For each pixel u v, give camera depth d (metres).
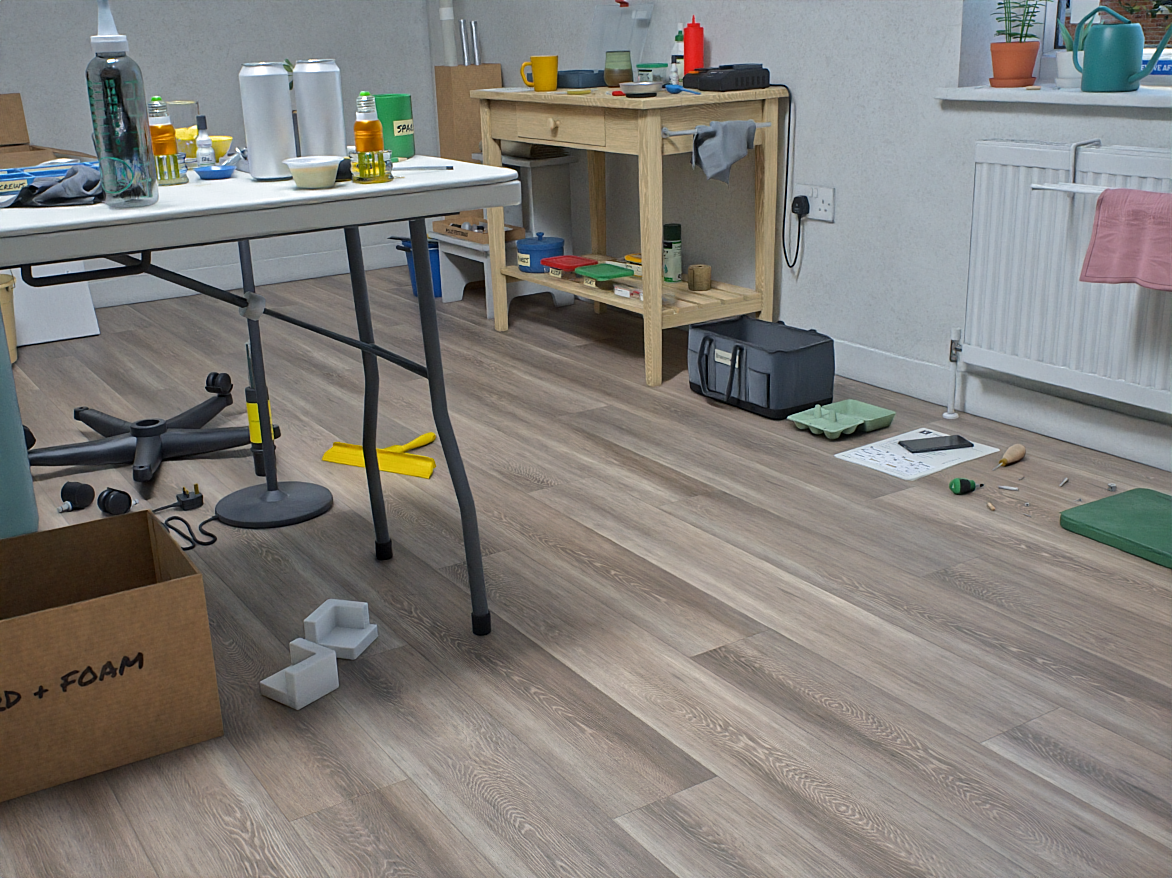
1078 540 2.365
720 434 3.028
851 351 3.406
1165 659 1.933
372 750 1.771
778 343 3.332
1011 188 2.776
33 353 4.052
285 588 2.291
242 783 1.707
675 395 3.349
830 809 1.603
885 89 3.147
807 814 1.595
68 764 1.720
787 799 1.627
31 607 1.935
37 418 3.365
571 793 1.656
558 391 3.426
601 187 4.165
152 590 1.715
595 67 4.015
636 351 3.799
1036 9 2.978
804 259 3.513
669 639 2.050
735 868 1.500
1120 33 2.591
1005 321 2.866
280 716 1.868
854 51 3.208
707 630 2.075
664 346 3.843
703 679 1.924
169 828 1.617
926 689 1.873
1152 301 2.546
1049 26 2.970
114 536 1.970
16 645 1.644
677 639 2.049
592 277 3.647
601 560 2.356
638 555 2.372
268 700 1.913
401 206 1.720
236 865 1.541
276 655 2.049
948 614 2.099
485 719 1.838
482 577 2.061
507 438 3.059
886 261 3.257
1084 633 2.021
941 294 3.126
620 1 3.909
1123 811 1.579
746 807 1.613
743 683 1.909
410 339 4.047
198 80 4.676
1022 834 1.543
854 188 3.301
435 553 2.416
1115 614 2.078
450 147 4.620
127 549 1.986
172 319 4.454
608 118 3.363
